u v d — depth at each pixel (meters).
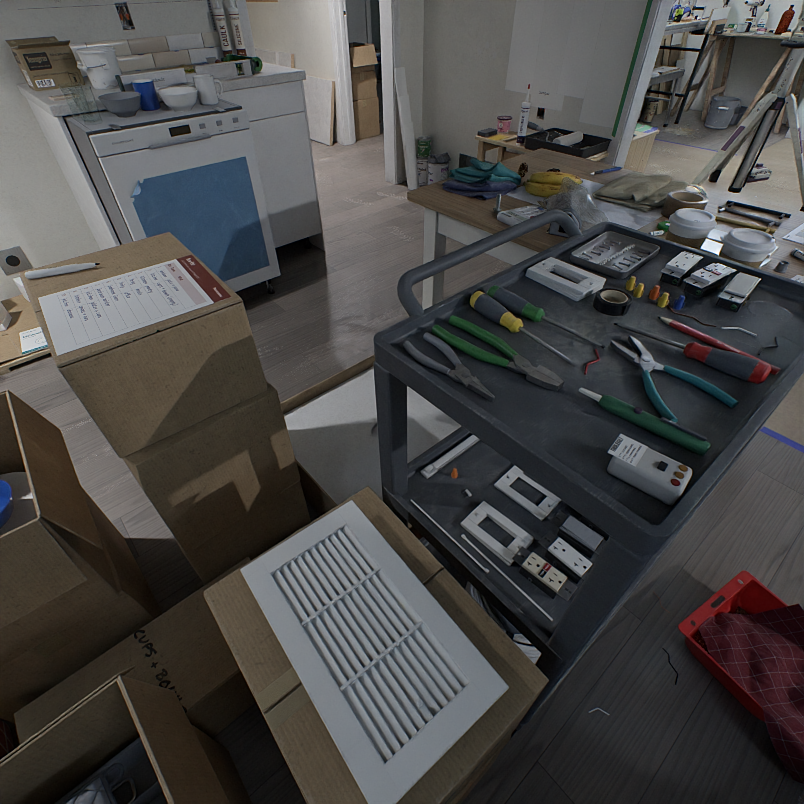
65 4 2.024
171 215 1.875
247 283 2.265
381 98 6.223
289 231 2.619
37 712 0.899
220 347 0.835
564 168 1.580
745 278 0.741
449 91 3.253
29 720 0.889
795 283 0.750
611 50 2.393
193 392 0.850
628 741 1.019
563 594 0.733
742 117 4.753
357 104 4.496
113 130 1.640
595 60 2.470
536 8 2.573
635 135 2.792
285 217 2.558
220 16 2.326
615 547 0.470
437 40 3.138
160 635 1.000
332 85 4.256
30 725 0.883
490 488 0.915
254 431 0.977
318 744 0.543
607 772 0.981
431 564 0.705
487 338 0.670
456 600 0.664
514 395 0.597
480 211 1.312
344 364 2.016
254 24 4.787
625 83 2.401
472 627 0.637
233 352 0.858
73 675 0.945
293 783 0.976
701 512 1.442
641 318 0.722
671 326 0.702
